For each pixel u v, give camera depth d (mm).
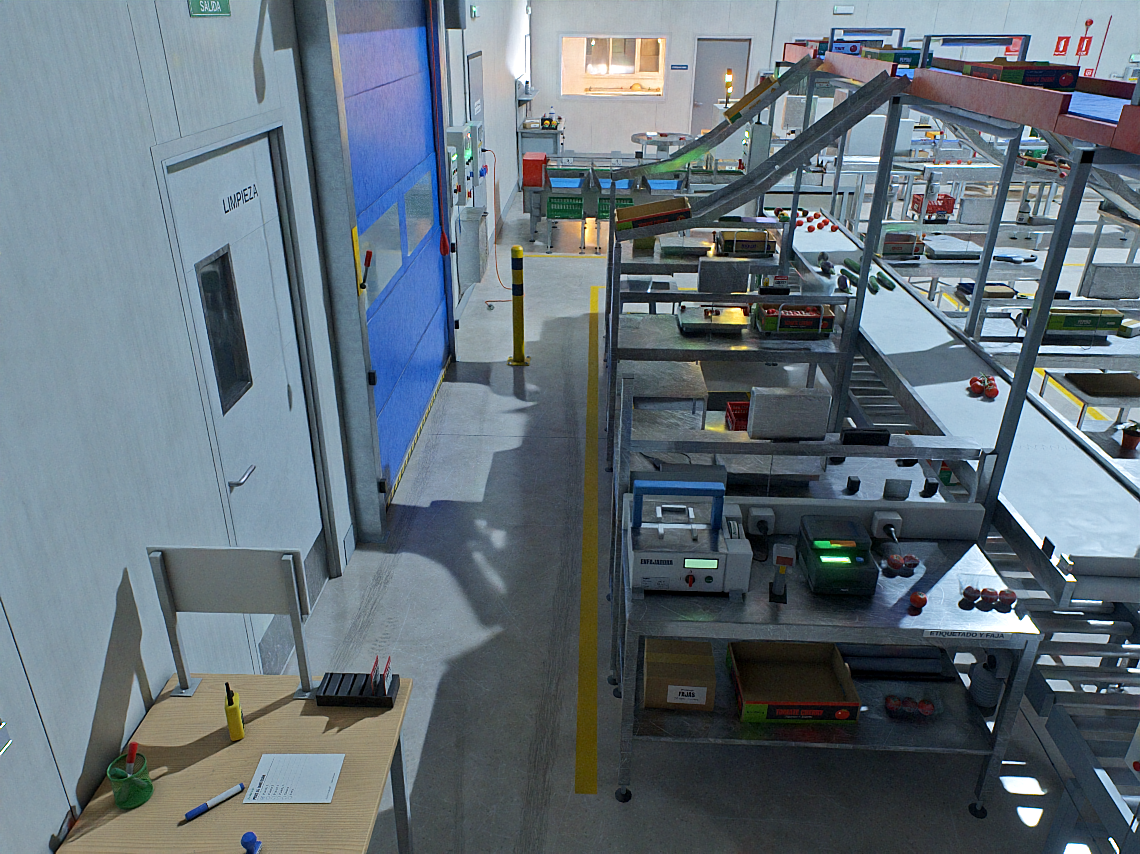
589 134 15465
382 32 4508
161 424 2377
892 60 4895
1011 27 14536
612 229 6277
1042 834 2914
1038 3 14373
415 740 3228
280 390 3411
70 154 1951
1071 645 3022
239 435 3025
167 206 2382
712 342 4862
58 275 1915
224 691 2397
